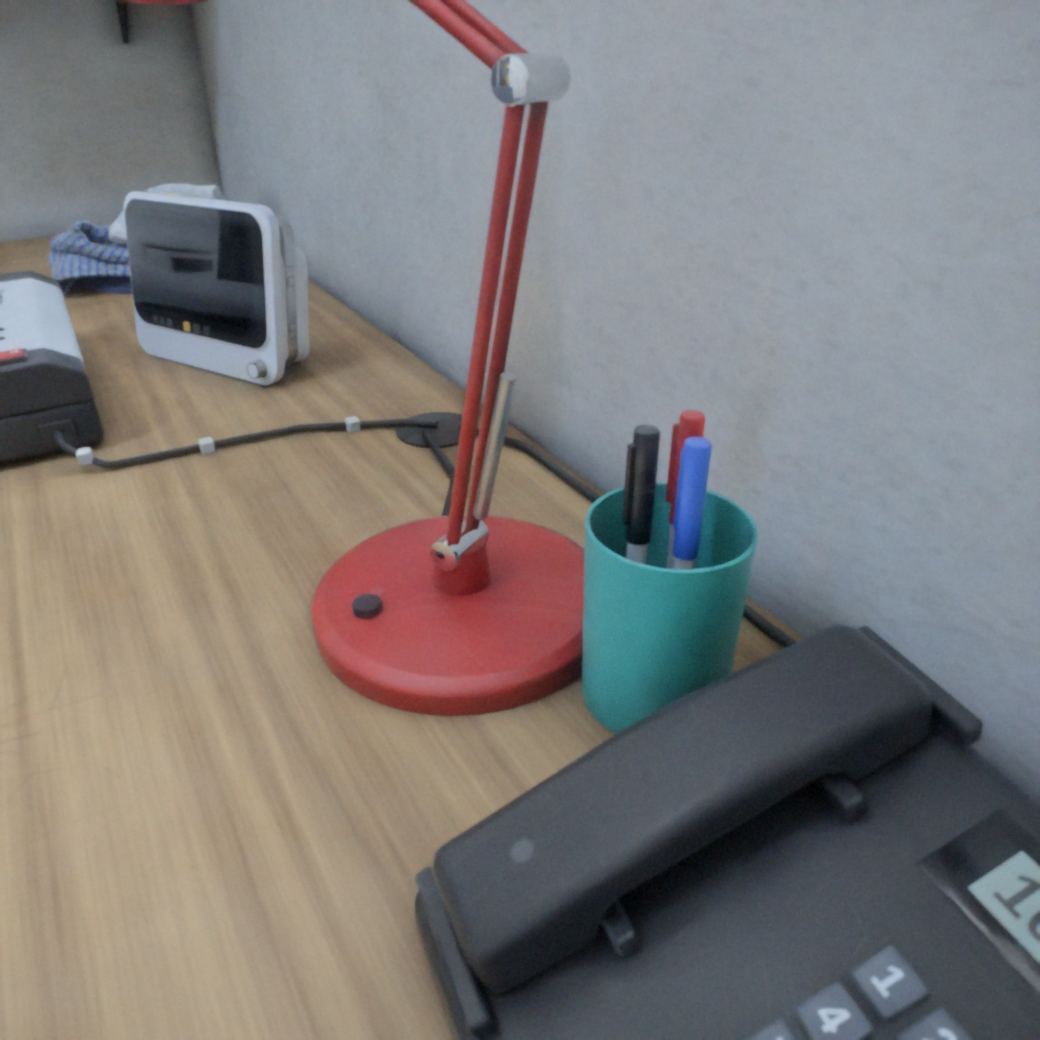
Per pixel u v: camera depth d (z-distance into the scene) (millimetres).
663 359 508
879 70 332
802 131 373
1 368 590
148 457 627
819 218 379
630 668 363
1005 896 239
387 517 560
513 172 321
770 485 456
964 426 343
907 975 228
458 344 765
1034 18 275
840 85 349
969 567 359
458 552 433
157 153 1409
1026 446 321
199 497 585
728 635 359
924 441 362
